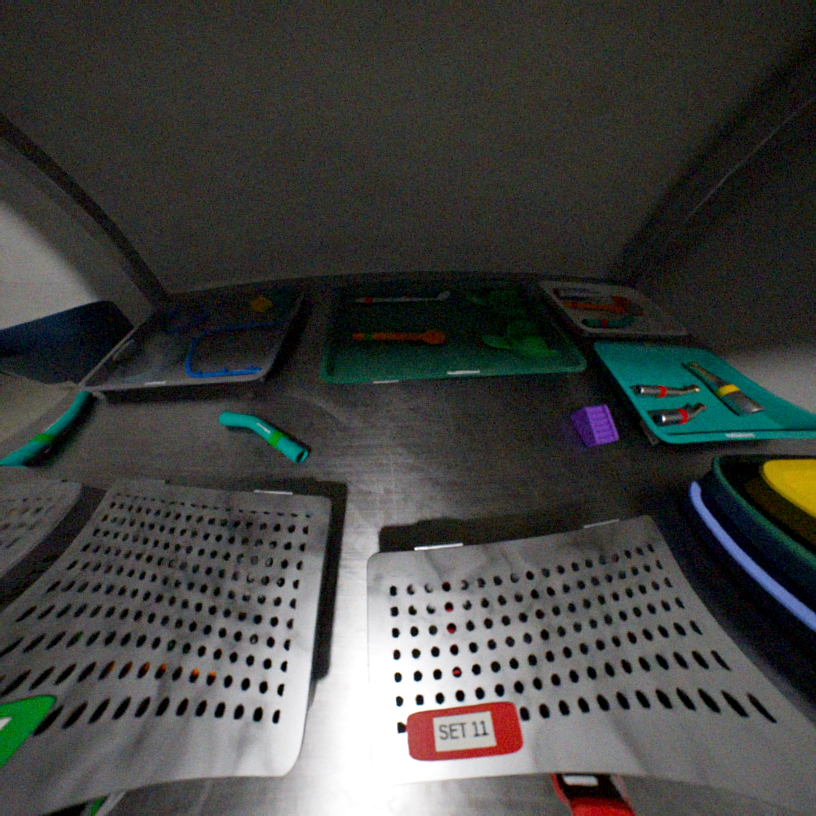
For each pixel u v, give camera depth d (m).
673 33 0.239
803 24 0.253
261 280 0.501
